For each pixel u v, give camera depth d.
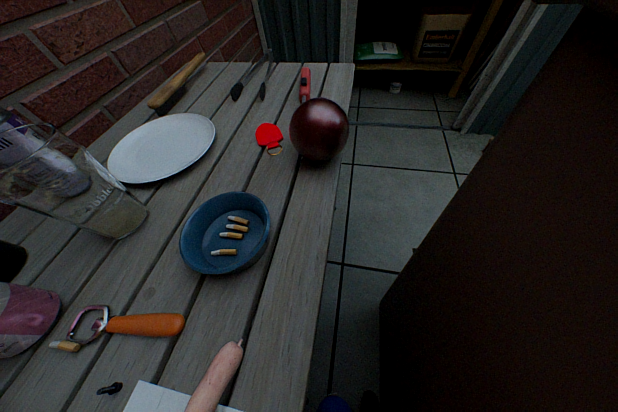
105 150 0.428
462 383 0.230
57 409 0.200
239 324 0.230
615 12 0.101
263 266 0.267
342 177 1.270
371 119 1.582
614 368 0.102
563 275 0.131
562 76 0.140
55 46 0.401
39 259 0.294
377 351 0.772
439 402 0.278
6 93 0.351
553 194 0.141
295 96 0.498
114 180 0.267
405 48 1.776
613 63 0.111
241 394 0.196
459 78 1.557
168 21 0.623
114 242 0.304
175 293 0.254
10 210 0.370
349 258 0.979
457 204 0.270
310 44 1.165
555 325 0.133
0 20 0.336
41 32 0.381
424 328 0.350
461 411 0.227
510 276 0.174
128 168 0.379
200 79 0.586
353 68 0.561
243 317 0.234
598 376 0.108
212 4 0.790
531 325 0.150
